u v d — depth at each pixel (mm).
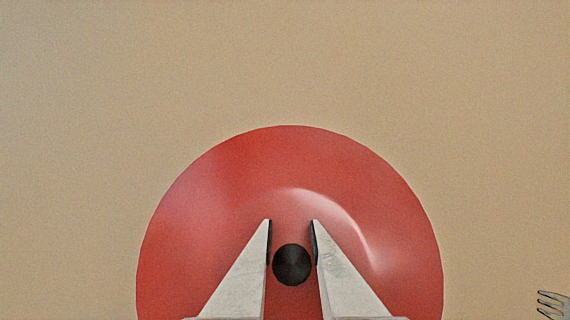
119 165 287
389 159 345
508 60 428
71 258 258
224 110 323
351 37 385
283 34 366
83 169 280
